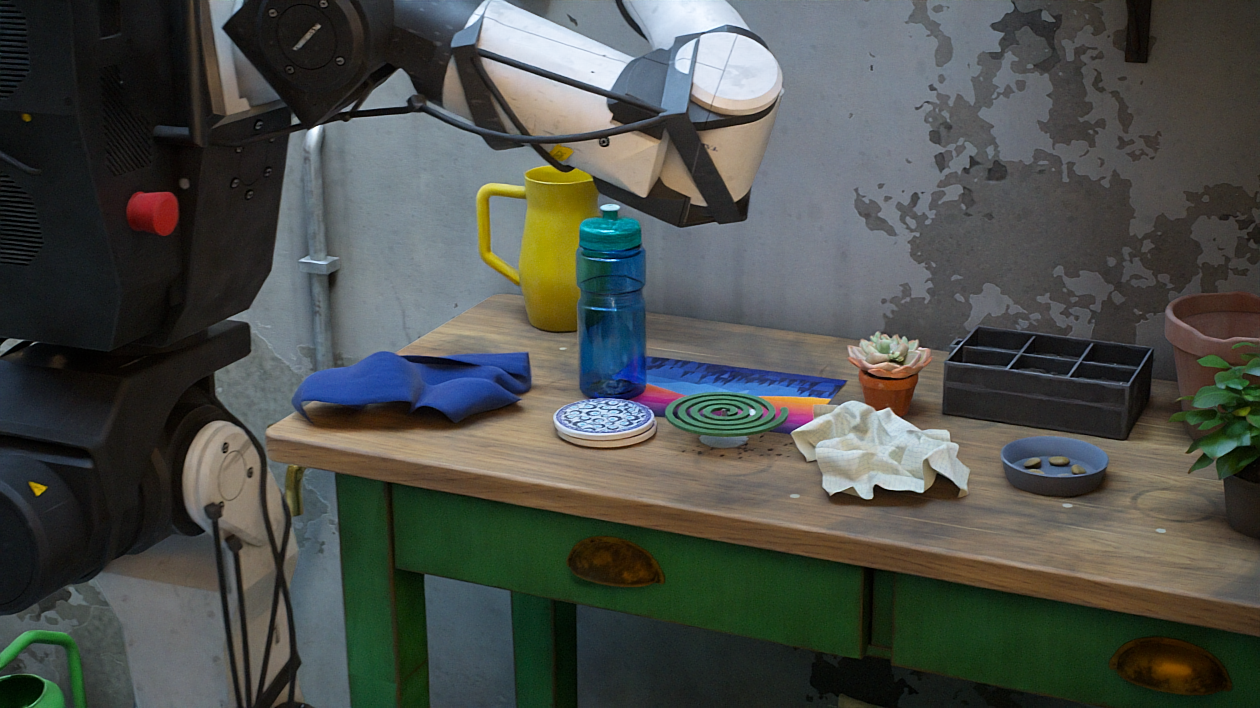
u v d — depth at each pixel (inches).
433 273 98.59
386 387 79.44
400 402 82.92
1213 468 75.29
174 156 59.48
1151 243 83.20
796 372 85.73
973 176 85.52
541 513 77.46
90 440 59.71
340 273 100.94
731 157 57.21
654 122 55.19
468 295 98.13
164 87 58.62
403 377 80.00
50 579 59.12
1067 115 83.01
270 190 63.54
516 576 78.90
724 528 72.17
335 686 109.63
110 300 58.04
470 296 98.10
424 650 84.70
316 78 56.52
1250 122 80.02
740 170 57.87
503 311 94.07
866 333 89.86
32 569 58.78
